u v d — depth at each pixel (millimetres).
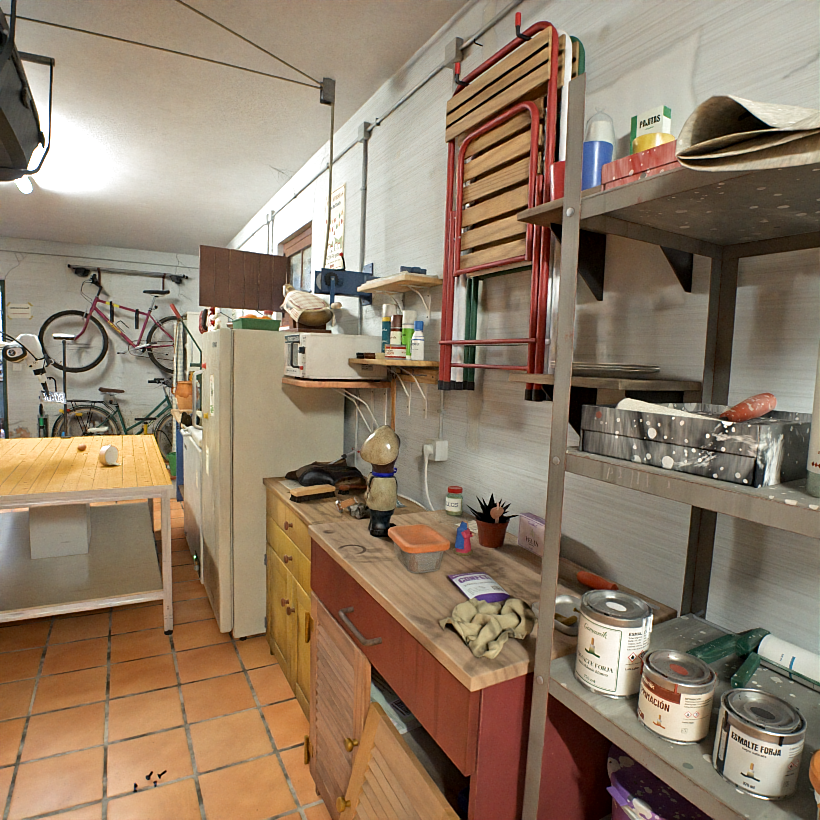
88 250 5685
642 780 784
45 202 4058
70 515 2712
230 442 2273
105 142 2870
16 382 5484
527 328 1429
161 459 2909
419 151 1933
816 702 705
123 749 1684
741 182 607
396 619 997
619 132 1146
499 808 848
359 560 1229
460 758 818
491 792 835
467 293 1610
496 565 1227
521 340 1245
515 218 1298
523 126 1266
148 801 1483
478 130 1395
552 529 766
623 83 1132
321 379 2156
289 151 2972
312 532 1438
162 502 2362
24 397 5532
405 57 1985
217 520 2317
